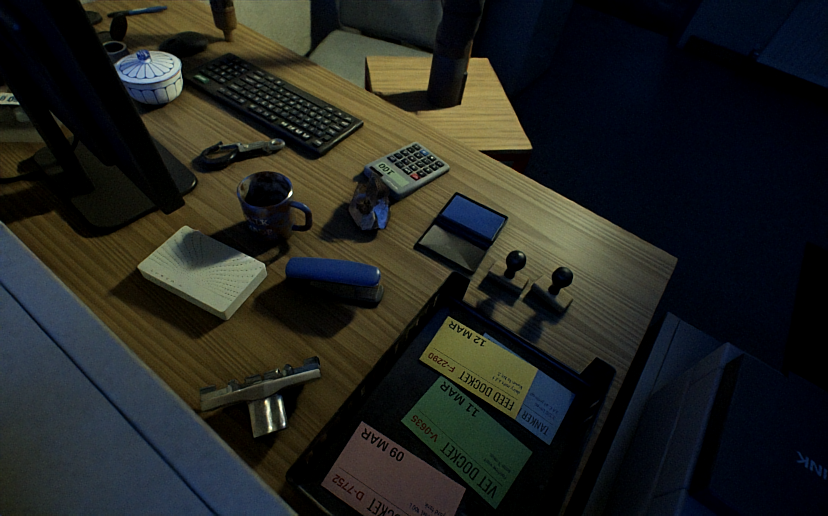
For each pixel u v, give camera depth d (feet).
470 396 1.969
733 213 6.650
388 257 2.420
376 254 2.424
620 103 8.270
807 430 1.424
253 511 0.899
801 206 6.926
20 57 1.682
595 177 6.838
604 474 1.929
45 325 1.096
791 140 8.093
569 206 2.825
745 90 9.100
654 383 2.230
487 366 2.056
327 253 2.394
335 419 1.687
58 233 2.295
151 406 1.004
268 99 3.090
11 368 1.024
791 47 8.600
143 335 2.001
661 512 1.407
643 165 7.156
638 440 1.947
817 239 6.485
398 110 3.280
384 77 4.174
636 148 7.428
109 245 2.281
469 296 2.316
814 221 6.732
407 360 2.044
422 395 1.949
